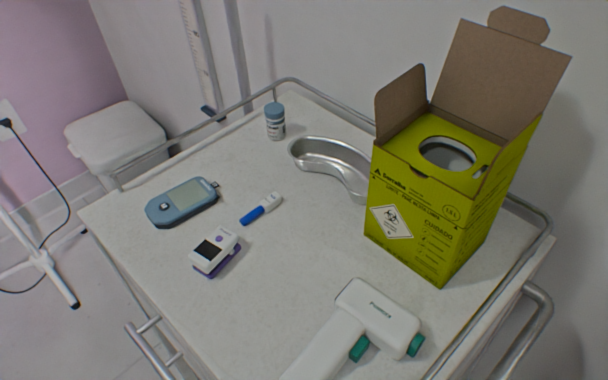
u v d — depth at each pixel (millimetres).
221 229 557
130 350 1345
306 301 520
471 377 993
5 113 1426
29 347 1365
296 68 833
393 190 483
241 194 641
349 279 539
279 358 476
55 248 1524
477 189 430
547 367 784
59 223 1693
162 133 1484
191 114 1344
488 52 444
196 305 522
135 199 641
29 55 1400
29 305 1461
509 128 455
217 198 624
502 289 481
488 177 393
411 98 479
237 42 792
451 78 480
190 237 591
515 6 488
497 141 470
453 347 439
